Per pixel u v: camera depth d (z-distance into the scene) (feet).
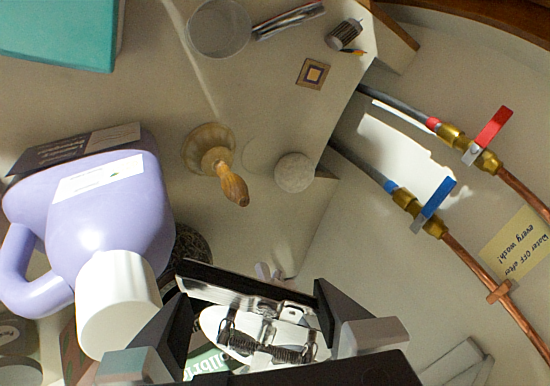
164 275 0.792
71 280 0.255
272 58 0.565
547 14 0.270
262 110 0.775
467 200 1.080
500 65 0.636
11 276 0.172
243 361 0.514
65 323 0.694
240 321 0.351
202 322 0.358
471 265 1.081
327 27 0.527
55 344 0.680
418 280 1.438
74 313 0.723
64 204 0.218
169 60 0.338
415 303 1.508
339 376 0.170
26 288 0.186
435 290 1.387
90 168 0.272
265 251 1.645
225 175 0.660
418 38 0.766
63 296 0.255
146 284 0.327
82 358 0.664
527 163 0.817
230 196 0.653
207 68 0.453
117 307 0.262
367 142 1.293
